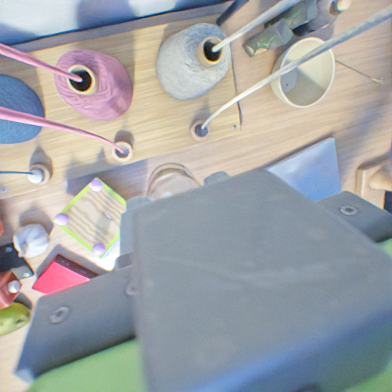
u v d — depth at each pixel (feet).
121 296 0.184
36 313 0.185
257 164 1.621
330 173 1.731
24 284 1.540
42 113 1.133
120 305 0.177
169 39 1.054
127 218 0.317
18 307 1.506
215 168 1.559
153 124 1.311
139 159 1.363
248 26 0.539
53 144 1.229
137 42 1.153
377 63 1.557
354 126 1.694
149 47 1.173
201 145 1.480
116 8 1.016
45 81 1.123
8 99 0.911
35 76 1.107
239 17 1.270
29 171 1.196
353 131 1.707
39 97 1.140
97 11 0.998
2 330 1.437
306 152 1.617
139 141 1.327
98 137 0.727
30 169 1.193
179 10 1.235
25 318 1.525
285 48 1.385
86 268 1.599
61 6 0.874
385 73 1.598
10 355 1.720
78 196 1.217
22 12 0.839
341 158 1.770
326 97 1.560
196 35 0.829
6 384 1.813
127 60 1.171
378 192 1.990
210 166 1.545
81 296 0.192
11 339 1.671
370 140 1.772
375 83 1.607
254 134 1.536
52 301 0.193
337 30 1.417
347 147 1.746
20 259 1.445
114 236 1.223
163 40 1.176
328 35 1.415
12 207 1.349
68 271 1.476
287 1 0.401
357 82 1.573
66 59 0.765
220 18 1.132
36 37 1.117
